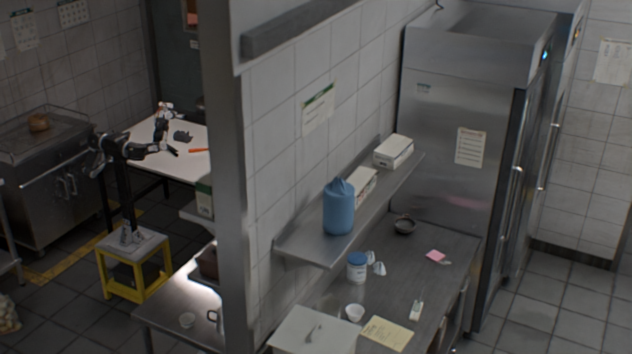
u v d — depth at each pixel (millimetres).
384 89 3266
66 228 4824
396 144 3157
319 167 2770
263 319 2646
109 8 5436
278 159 2402
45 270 4656
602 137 4255
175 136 4687
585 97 4192
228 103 2042
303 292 2972
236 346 2621
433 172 3530
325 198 2552
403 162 3154
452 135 3370
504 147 3270
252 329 2571
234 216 2270
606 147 4272
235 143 2106
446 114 3332
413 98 3384
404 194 3693
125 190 3951
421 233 3596
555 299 4388
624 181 4315
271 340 2582
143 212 5329
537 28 3178
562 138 4392
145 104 6158
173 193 5594
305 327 2647
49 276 4596
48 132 4680
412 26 3206
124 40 5690
